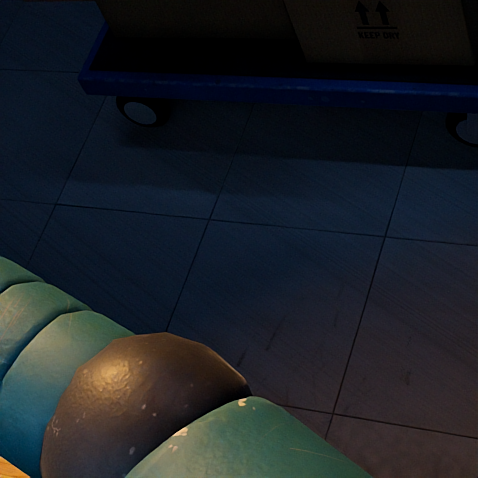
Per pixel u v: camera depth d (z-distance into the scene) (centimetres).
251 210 187.3
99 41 197.1
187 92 186.6
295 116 195.9
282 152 192.3
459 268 168.8
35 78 222.7
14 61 227.6
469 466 151.1
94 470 10.4
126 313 183.2
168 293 182.9
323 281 174.9
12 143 214.2
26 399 11.0
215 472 9.8
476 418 154.7
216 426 10.2
